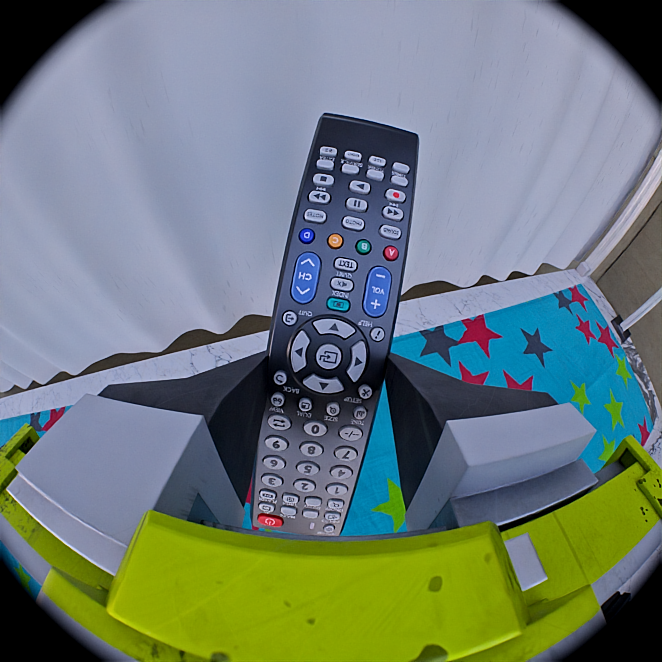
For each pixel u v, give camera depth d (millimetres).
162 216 159
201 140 132
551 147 170
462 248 310
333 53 100
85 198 122
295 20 73
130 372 276
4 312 128
